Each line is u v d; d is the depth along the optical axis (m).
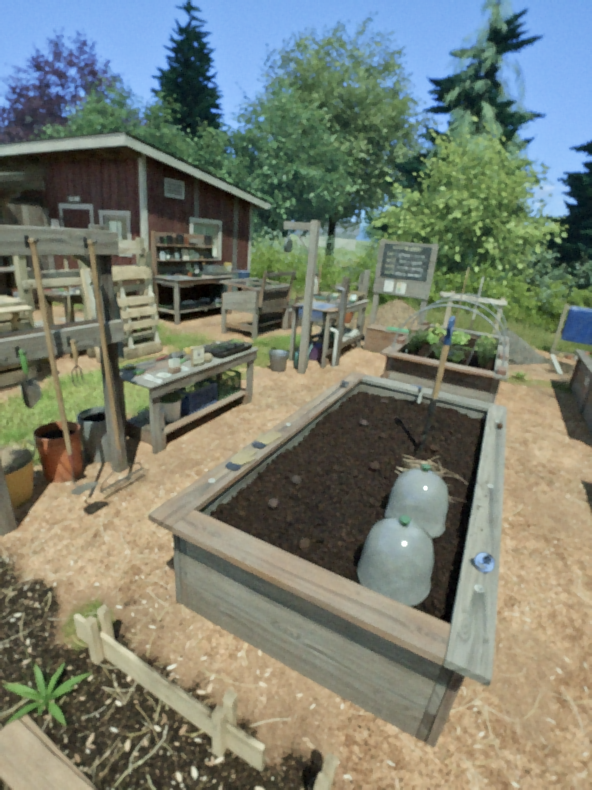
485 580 1.506
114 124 17.054
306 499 2.141
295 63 20.207
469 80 15.626
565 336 8.038
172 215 7.876
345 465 2.418
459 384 4.487
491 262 11.981
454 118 16.097
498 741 1.481
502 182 10.073
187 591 1.908
